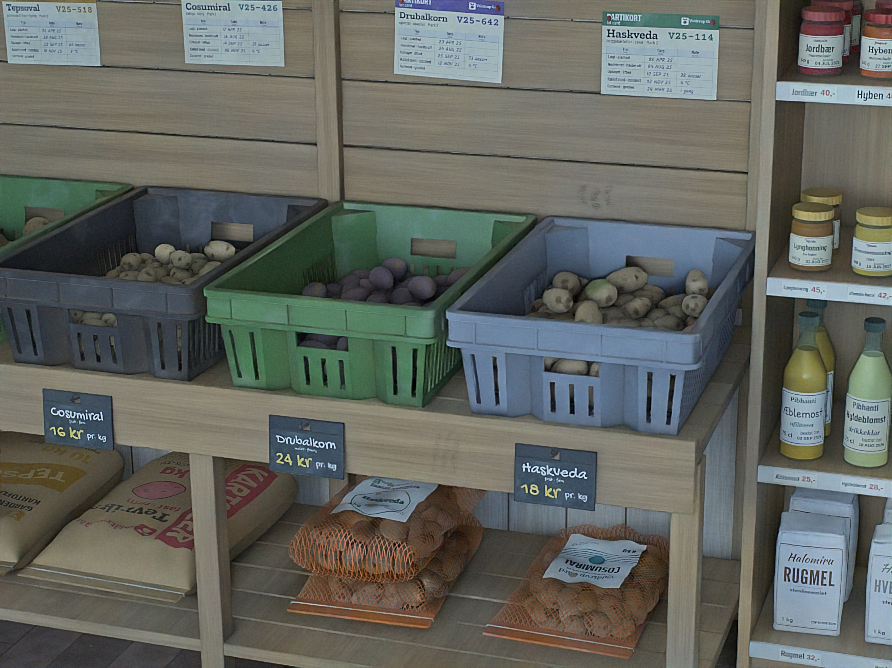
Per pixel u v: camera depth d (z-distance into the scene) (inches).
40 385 121.63
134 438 120.56
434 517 127.32
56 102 144.59
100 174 145.34
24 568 131.45
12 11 143.24
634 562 128.72
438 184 136.38
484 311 117.13
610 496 110.82
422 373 114.71
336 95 135.75
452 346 112.29
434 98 134.37
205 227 141.10
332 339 121.58
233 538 134.83
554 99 131.48
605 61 129.33
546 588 126.13
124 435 120.74
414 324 112.80
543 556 133.97
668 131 129.54
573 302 127.74
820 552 123.62
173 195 141.39
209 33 138.42
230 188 142.03
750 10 125.06
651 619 128.11
